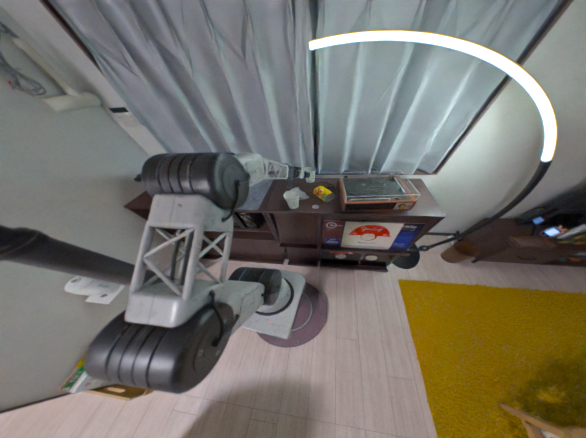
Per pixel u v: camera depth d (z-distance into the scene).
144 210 1.184
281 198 1.026
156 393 1.027
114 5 0.638
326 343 1.150
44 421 0.973
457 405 0.899
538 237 1.191
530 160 0.960
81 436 0.924
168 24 0.642
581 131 0.810
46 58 0.755
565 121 0.782
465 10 0.557
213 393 1.011
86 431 0.935
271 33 0.653
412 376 1.008
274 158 1.144
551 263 1.340
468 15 0.564
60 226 0.830
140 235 1.192
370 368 1.045
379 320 1.228
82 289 0.823
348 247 1.208
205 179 0.249
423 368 1.026
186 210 0.257
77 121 0.860
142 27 0.653
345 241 1.157
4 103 0.667
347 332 1.188
